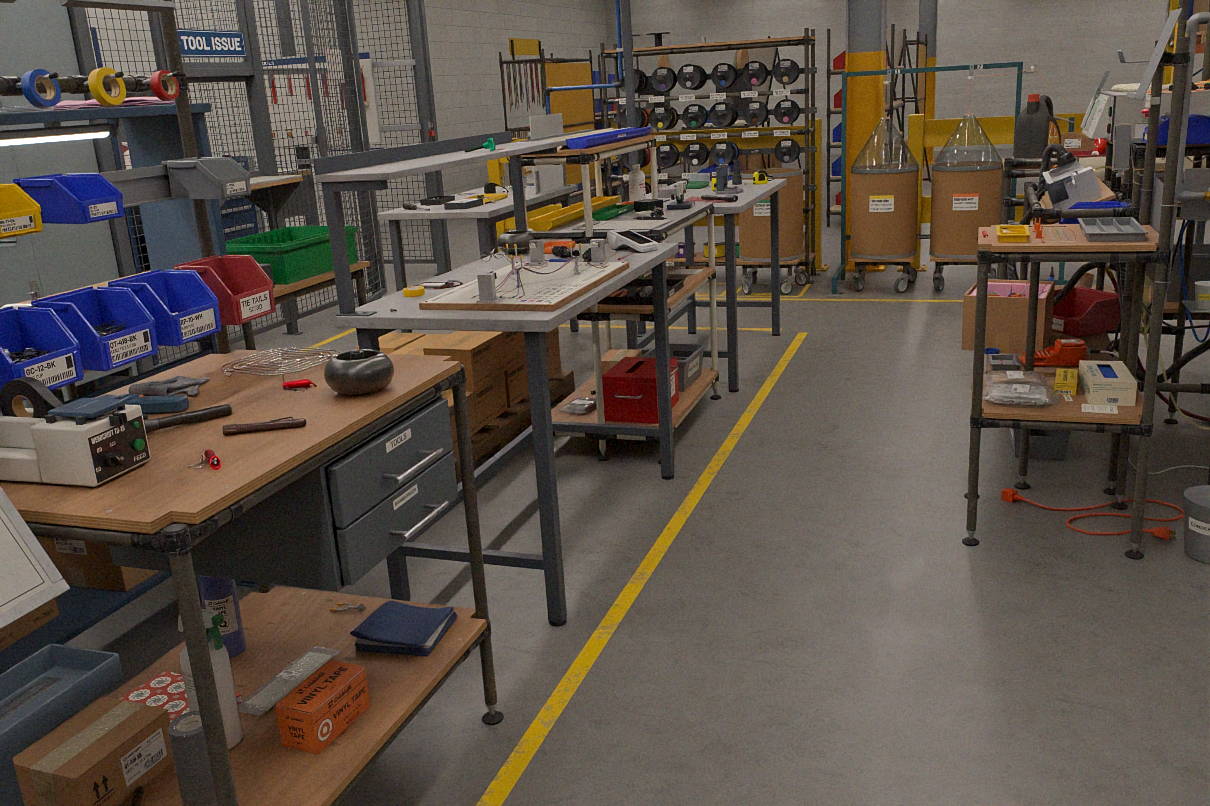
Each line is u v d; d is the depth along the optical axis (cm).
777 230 563.1
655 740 229.9
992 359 359.8
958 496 350.0
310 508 176.1
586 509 357.9
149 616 300.7
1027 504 340.4
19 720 115.4
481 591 230.5
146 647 283.3
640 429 378.8
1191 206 290.6
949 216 647.4
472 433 403.4
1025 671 247.4
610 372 406.8
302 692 190.8
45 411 157.9
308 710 185.1
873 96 728.7
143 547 142.3
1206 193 284.3
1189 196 285.1
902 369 501.3
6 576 130.0
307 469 167.0
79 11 491.5
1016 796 205.6
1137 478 293.7
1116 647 255.2
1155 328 280.4
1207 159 356.3
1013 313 364.3
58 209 179.3
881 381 484.1
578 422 407.3
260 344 636.1
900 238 662.2
